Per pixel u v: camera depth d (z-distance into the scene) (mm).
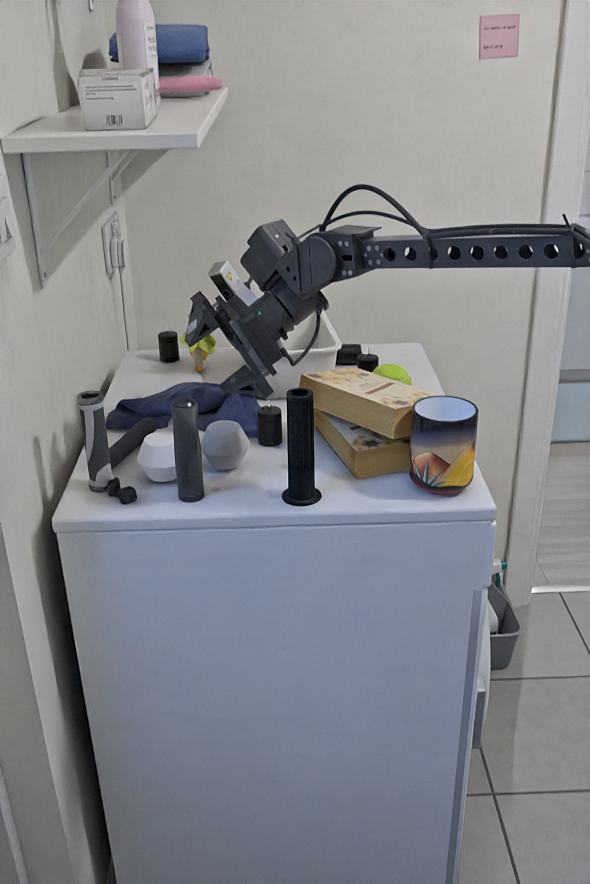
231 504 1076
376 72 1681
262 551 1079
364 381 1193
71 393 1299
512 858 1574
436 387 1400
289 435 1045
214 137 1729
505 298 1893
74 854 1233
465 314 1907
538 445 2039
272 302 1072
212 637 1137
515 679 2002
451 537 1076
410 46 1662
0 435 966
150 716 1197
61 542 1066
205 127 1093
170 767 1241
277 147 1740
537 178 1779
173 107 1277
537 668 2034
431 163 1761
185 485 1072
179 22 1633
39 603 1100
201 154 1743
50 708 1135
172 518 1055
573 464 2948
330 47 1659
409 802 1285
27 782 1139
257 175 1764
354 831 1311
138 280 1856
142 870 1340
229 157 1747
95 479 1103
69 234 1310
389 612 1126
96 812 1381
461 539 1078
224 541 1071
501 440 2050
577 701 1933
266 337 1074
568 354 3533
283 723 1208
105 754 1227
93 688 1172
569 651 2086
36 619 1084
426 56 1670
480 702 1272
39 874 1221
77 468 1170
